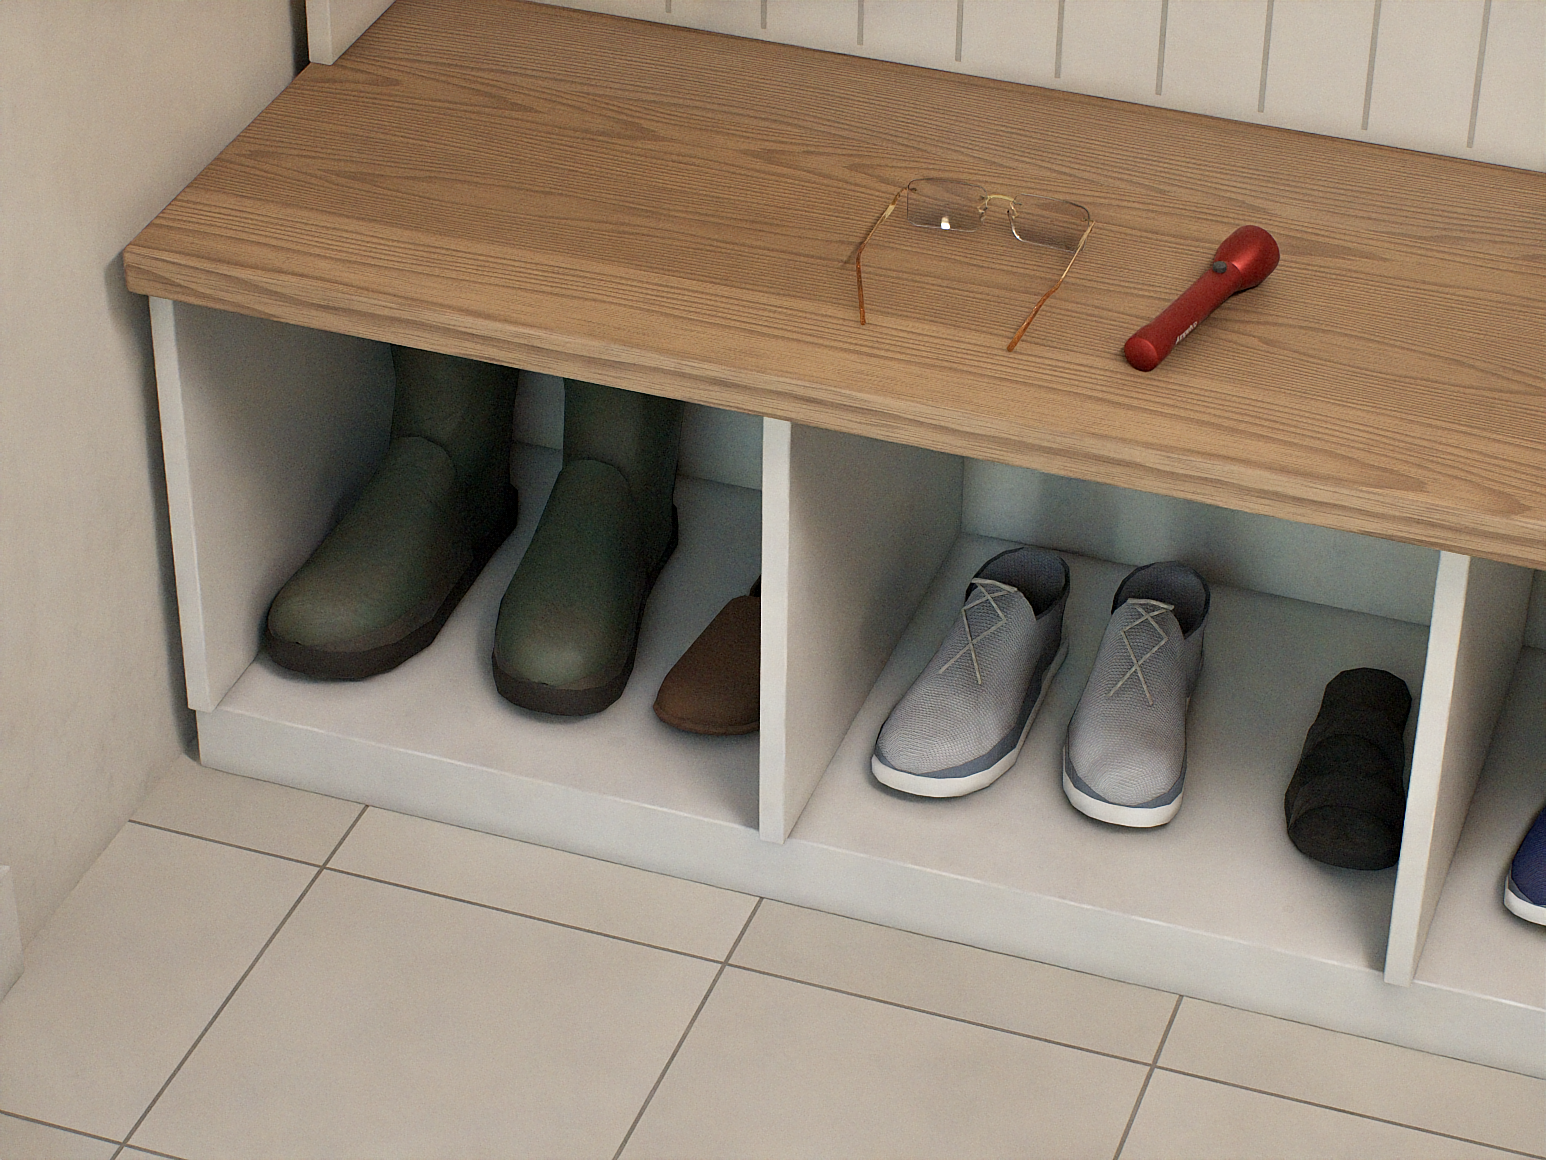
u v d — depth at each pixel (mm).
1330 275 2463
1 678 2482
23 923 2586
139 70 2496
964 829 2621
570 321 2404
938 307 2423
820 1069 2504
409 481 2791
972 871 2583
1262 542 2842
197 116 2594
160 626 2702
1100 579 2876
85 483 2543
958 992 2570
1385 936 2530
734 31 2740
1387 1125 2465
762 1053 2517
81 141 2438
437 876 2667
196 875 2665
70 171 2432
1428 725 2366
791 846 2615
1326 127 2620
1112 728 2625
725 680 2695
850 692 2696
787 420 2370
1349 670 2751
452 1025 2537
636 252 2478
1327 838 2574
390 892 2652
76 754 2613
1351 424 2312
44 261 2423
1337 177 2574
